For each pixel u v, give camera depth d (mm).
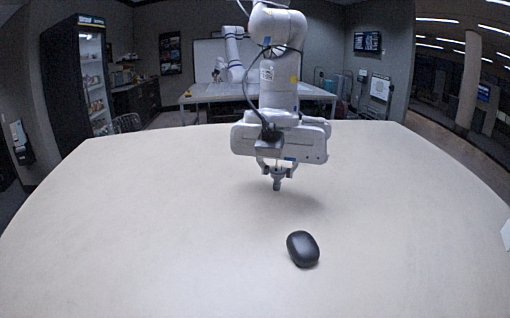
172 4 3291
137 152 632
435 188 428
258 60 3131
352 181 485
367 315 188
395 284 221
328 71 4638
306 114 4183
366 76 3784
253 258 300
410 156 609
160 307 207
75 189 424
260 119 316
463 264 194
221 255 304
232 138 409
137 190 447
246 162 574
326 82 4251
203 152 629
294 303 226
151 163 566
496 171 1928
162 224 357
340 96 4414
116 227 332
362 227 345
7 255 145
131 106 2747
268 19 268
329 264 281
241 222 373
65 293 168
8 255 147
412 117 4796
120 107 2648
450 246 246
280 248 317
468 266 184
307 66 4515
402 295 199
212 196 440
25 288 120
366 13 3137
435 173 499
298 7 3738
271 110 322
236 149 423
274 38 293
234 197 439
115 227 332
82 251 259
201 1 3390
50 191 397
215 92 2294
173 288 240
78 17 989
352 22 3727
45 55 1004
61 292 165
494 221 241
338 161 579
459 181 442
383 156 608
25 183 1437
